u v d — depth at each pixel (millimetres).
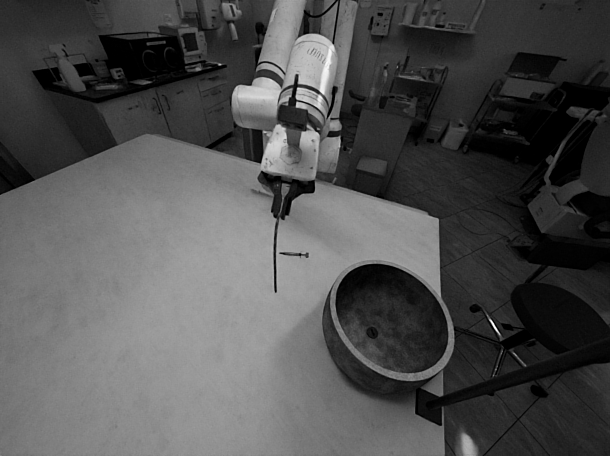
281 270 841
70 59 1779
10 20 1467
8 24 1464
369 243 966
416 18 2880
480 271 1782
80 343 629
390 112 1917
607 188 1631
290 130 378
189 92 2262
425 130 3401
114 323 671
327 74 428
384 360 634
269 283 799
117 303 714
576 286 1741
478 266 1816
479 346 1375
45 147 1800
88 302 710
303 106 403
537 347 1394
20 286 732
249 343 657
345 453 509
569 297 1060
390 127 1998
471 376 1258
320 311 739
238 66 3551
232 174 1267
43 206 993
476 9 2597
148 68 1945
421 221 1090
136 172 1219
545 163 2434
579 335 934
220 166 1317
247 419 539
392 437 534
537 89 2670
